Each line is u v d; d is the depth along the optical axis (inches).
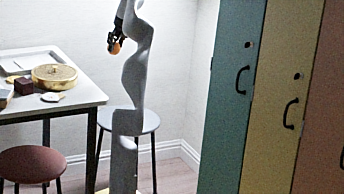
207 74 148.78
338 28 87.86
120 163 94.51
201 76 150.83
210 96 113.82
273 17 97.97
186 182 152.51
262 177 105.22
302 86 94.96
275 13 97.49
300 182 98.11
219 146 113.65
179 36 149.13
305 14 92.48
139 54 99.17
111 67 142.18
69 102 109.92
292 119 97.63
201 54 149.69
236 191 111.45
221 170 114.17
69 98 111.23
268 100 101.44
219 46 109.81
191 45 151.98
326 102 91.54
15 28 125.59
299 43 94.25
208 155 116.79
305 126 95.59
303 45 93.65
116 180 95.62
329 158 92.56
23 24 126.27
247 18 102.90
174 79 153.05
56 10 129.33
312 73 93.41
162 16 144.47
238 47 105.69
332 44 89.13
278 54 98.17
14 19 124.71
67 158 144.29
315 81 92.70
